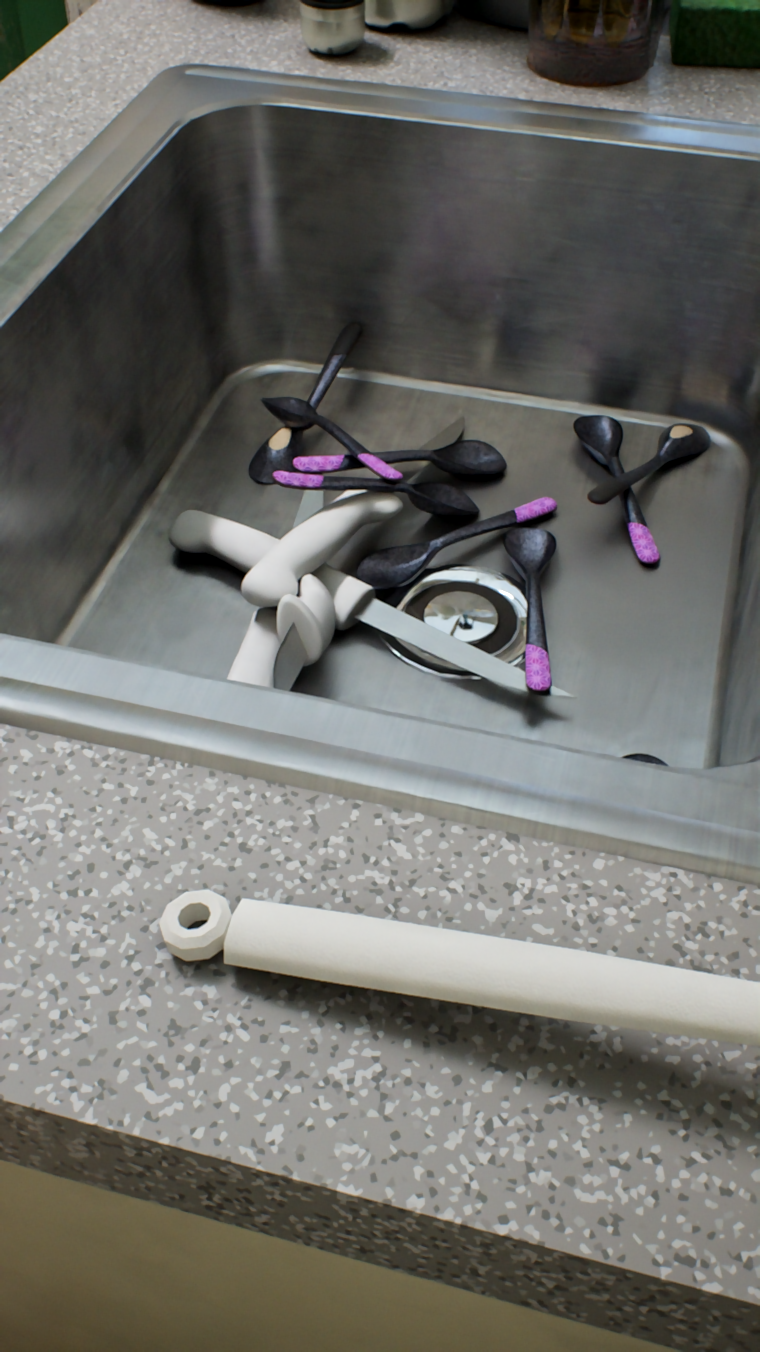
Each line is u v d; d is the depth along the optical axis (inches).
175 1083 13.55
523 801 15.98
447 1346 14.91
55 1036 13.92
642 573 29.41
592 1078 13.60
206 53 33.15
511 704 26.56
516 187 30.78
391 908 15.07
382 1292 14.30
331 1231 13.51
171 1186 13.81
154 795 16.23
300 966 13.96
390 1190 12.77
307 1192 12.99
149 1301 16.63
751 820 15.87
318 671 27.20
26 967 14.51
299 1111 13.34
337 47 32.64
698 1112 13.34
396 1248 13.36
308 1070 13.65
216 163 31.51
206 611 28.48
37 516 26.25
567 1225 12.54
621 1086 13.54
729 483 31.74
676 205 30.08
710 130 29.74
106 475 28.92
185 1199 13.96
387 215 32.04
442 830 15.86
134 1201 14.39
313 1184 12.82
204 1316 16.46
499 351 33.55
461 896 15.19
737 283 30.79
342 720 16.99
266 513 30.86
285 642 20.92
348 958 13.82
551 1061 13.74
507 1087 13.53
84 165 28.27
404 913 15.02
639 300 31.73
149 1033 13.95
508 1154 13.03
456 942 13.76
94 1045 13.85
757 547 27.38
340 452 32.57
